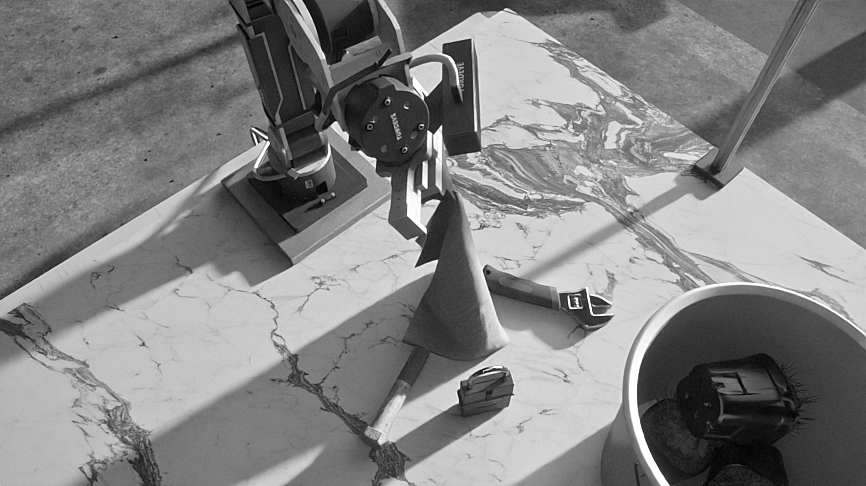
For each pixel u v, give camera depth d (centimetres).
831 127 210.7
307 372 90.0
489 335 86.9
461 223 73.5
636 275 98.0
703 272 98.1
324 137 93.2
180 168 203.8
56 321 94.7
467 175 108.8
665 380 82.3
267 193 103.0
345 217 102.1
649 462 57.3
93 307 95.9
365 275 98.5
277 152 95.6
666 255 99.9
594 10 244.0
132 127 213.6
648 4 245.7
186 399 88.1
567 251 100.4
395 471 82.6
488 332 86.5
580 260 99.5
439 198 69.4
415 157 61.8
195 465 83.2
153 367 90.6
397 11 244.7
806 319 66.8
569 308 93.3
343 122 53.4
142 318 94.8
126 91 222.9
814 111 214.6
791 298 66.2
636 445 58.1
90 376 90.0
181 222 104.2
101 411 87.2
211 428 85.8
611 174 108.7
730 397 64.5
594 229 102.6
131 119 215.6
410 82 54.6
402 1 247.9
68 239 189.5
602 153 111.2
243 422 86.3
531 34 128.2
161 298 96.6
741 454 74.2
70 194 198.6
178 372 90.2
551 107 117.2
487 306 84.1
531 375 89.5
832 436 69.8
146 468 83.0
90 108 218.7
